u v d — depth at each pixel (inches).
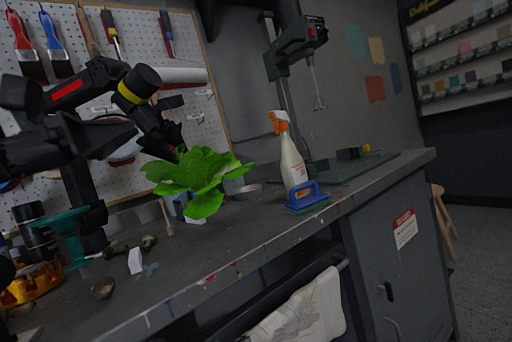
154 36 37.39
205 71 38.08
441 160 86.35
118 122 12.87
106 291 15.47
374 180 26.05
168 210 37.33
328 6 62.64
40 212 26.74
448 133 82.27
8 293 19.86
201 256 18.29
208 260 17.27
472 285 49.84
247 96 47.48
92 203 25.32
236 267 16.22
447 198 88.14
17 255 27.88
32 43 29.46
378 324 26.68
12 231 27.69
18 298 17.91
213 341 16.47
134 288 16.03
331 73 61.98
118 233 33.55
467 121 77.13
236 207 30.47
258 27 49.80
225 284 15.72
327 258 23.09
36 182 29.03
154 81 19.62
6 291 18.72
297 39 31.35
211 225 25.61
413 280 31.44
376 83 73.45
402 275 29.99
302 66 56.31
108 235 32.86
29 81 11.99
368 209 26.71
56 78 30.56
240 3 46.99
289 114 41.05
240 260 16.41
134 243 26.63
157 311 13.40
